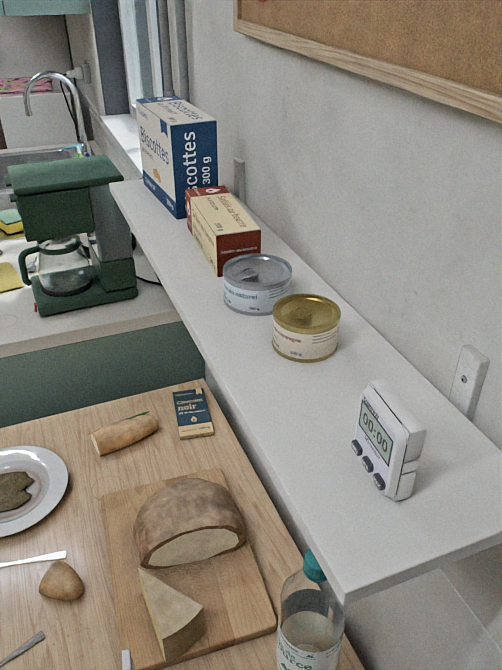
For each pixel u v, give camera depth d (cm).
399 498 46.8
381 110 60.8
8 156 251.1
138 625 93.6
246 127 96.6
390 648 86.5
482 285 52.2
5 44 289.0
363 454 49.4
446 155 53.0
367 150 64.8
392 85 55.4
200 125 88.1
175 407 139.0
